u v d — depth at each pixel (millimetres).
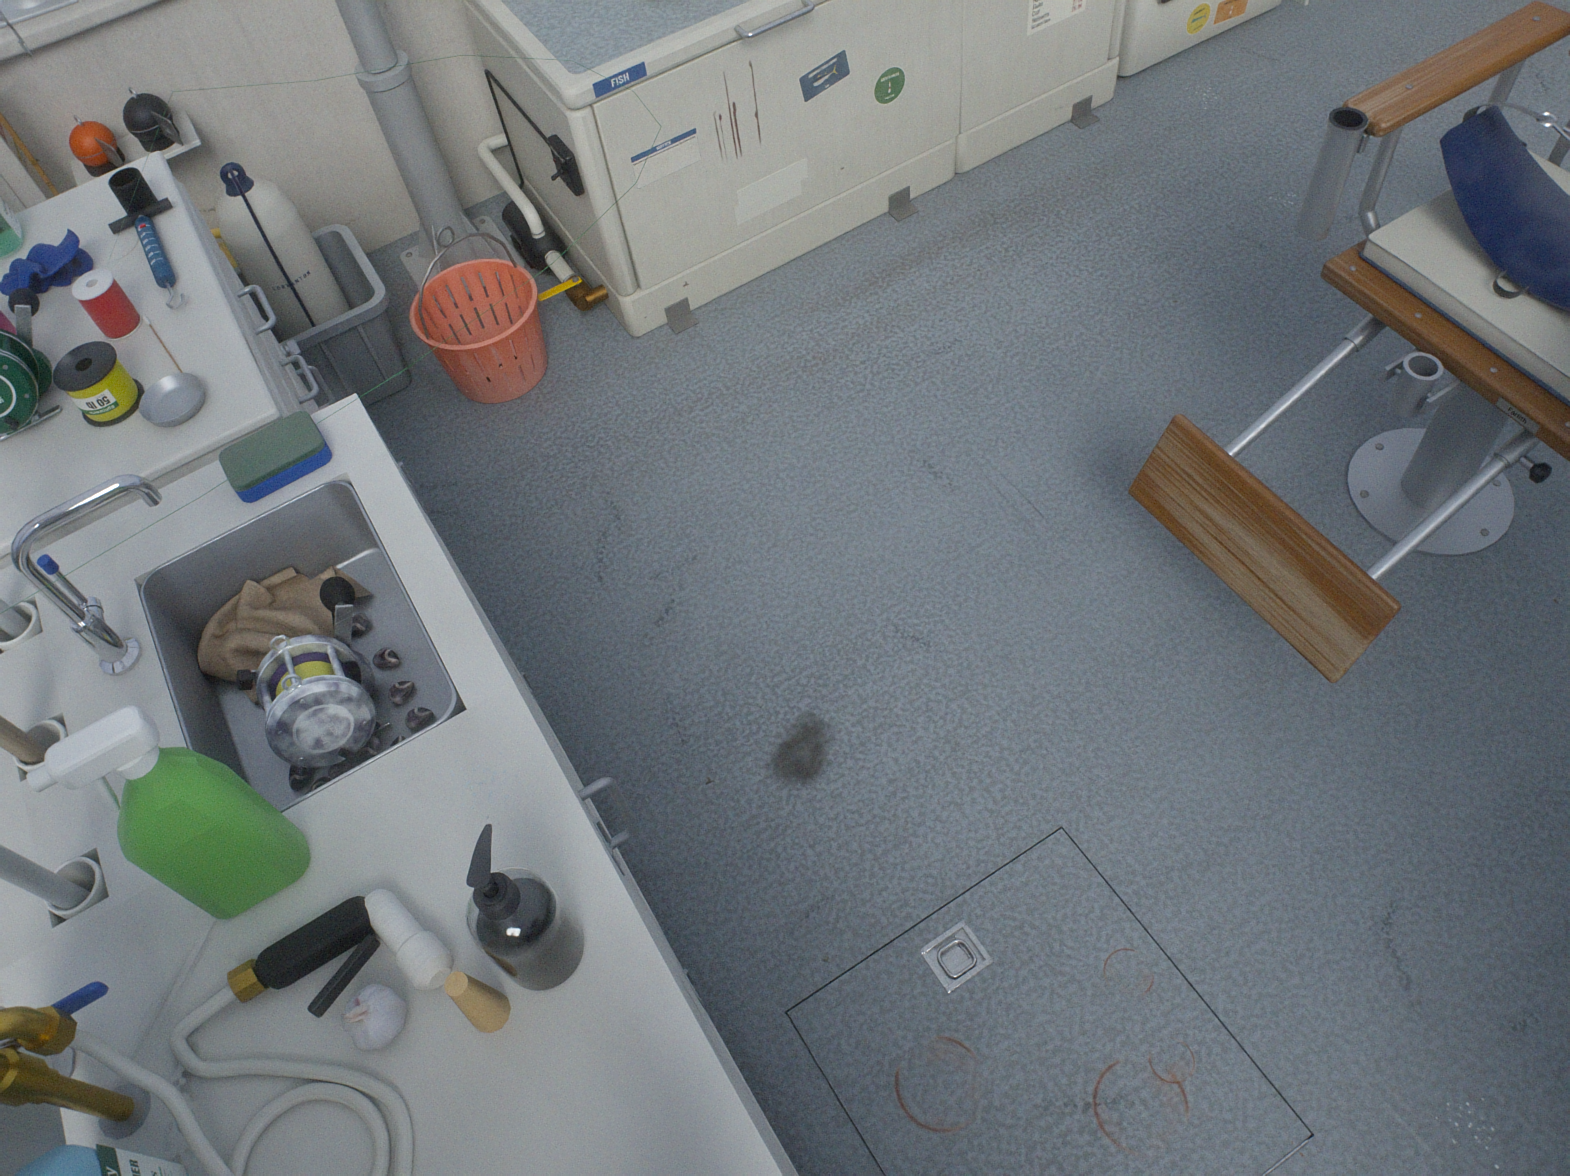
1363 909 1728
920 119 2604
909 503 2256
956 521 2219
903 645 2073
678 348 2570
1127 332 2453
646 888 1865
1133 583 2098
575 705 2073
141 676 1155
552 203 2633
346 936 951
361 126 2644
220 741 1203
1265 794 1848
